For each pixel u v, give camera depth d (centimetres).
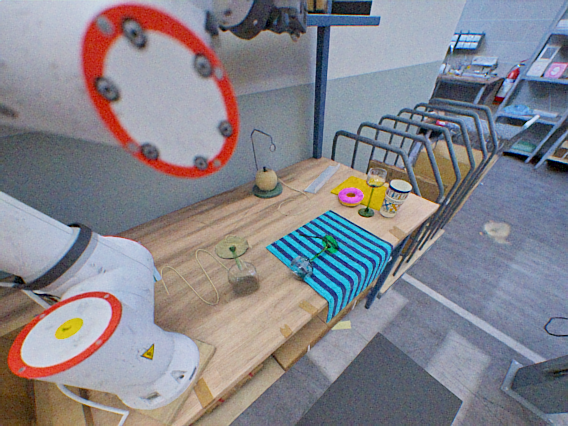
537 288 166.6
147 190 72.2
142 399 34.5
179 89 11.6
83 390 40.3
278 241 68.4
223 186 90.3
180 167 14.3
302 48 79.3
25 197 54.6
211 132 13.6
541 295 162.3
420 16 109.6
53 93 10.3
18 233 24.6
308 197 86.0
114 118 11.3
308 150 111.2
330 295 54.6
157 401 36.3
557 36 267.0
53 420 36.4
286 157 104.1
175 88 11.5
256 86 76.3
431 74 147.4
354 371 126.5
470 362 130.2
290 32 30.7
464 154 205.6
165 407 37.7
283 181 95.3
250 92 76.1
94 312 26.5
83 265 29.4
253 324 49.9
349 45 91.8
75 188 59.9
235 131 14.1
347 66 97.3
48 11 9.1
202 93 12.1
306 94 91.5
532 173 294.5
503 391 119.9
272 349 46.7
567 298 160.5
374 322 147.7
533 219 225.3
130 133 12.0
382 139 153.5
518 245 198.9
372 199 84.7
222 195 87.5
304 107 94.6
